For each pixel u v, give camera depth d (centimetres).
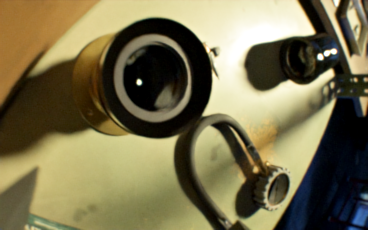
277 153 37.9
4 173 19.0
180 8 28.1
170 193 28.5
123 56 16.4
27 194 5.6
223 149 32.0
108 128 24.3
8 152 19.3
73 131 22.9
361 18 50.0
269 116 36.3
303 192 187.6
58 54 21.7
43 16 9.9
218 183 32.0
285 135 38.7
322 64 31.2
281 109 37.8
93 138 23.9
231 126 31.0
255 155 32.6
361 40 48.1
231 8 31.9
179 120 18.8
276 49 36.8
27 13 7.5
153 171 27.3
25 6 6.7
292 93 39.2
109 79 16.1
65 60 22.1
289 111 38.9
